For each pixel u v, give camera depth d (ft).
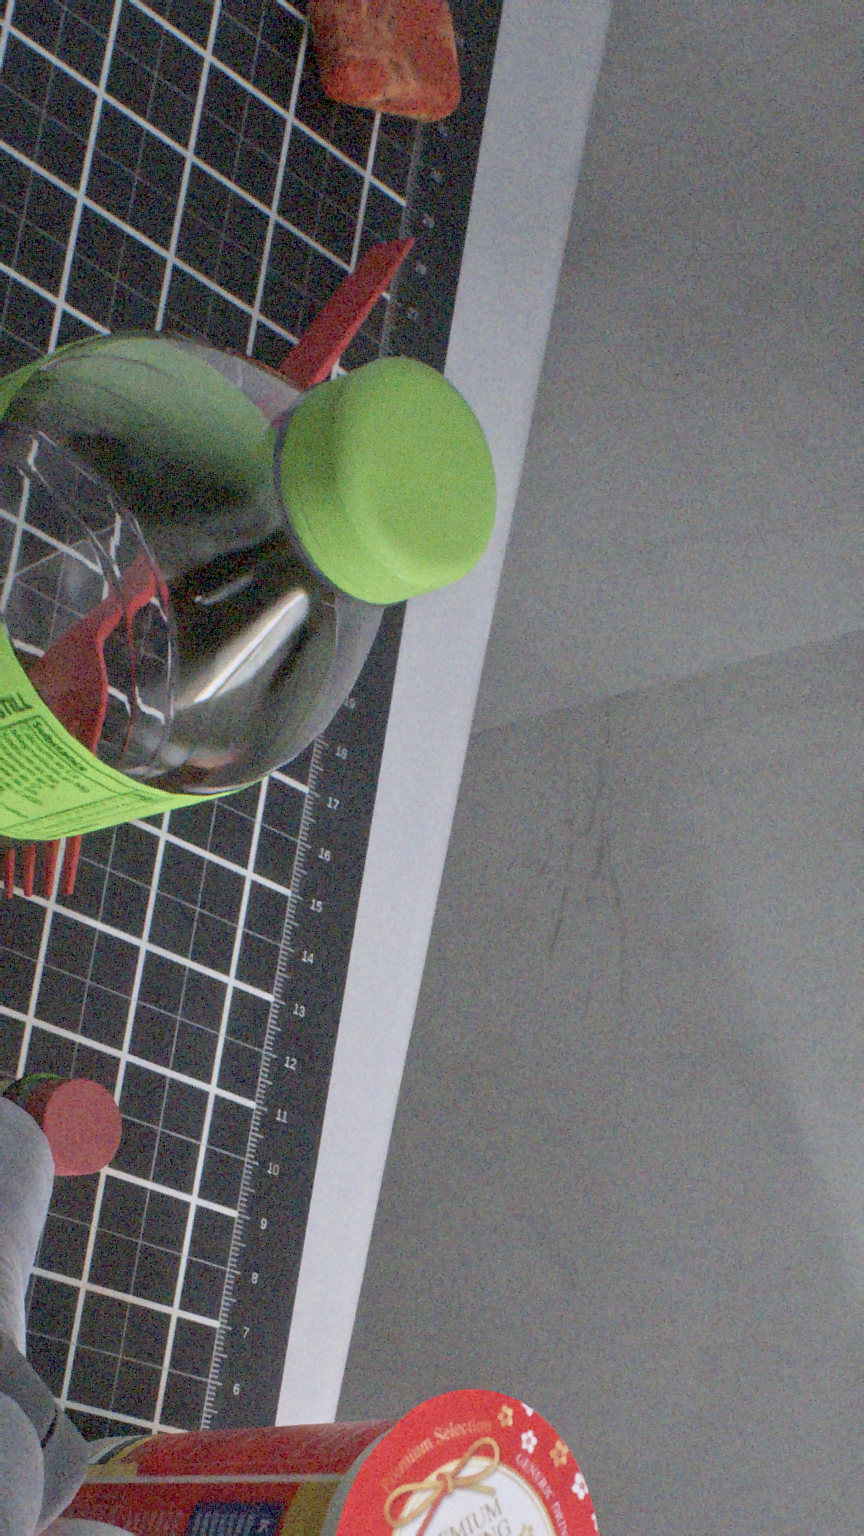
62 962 1.702
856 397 3.532
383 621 1.927
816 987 3.995
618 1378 4.058
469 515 1.032
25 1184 0.661
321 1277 1.876
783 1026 4.022
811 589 4.066
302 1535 1.424
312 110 1.891
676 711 4.429
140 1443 1.638
